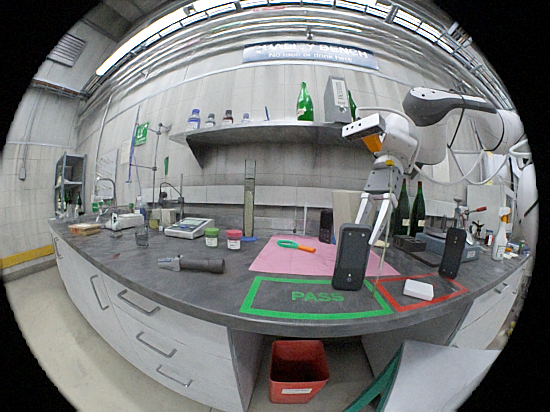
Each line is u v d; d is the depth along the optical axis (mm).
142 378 432
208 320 211
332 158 798
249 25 657
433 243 404
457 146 580
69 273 484
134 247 420
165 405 319
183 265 322
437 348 133
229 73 821
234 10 633
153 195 907
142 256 364
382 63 622
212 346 270
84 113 1063
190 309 214
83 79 825
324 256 454
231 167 892
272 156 849
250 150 864
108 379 278
